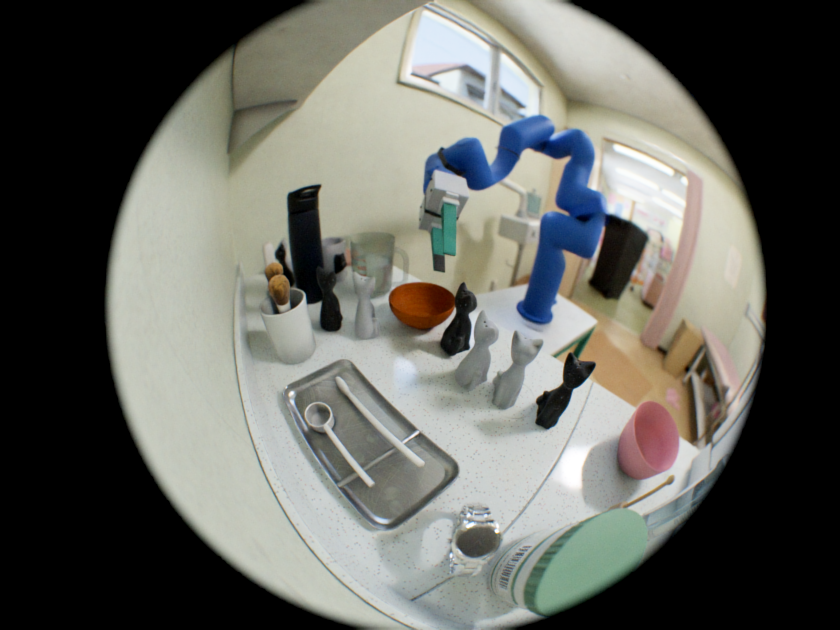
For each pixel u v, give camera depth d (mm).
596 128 1360
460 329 346
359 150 608
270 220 515
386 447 218
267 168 423
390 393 289
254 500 63
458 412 273
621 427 227
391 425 244
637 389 1180
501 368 346
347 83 412
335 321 373
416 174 822
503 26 444
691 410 790
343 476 175
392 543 117
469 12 300
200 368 94
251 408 162
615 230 2263
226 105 114
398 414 249
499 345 395
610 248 2408
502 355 373
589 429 237
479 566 71
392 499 163
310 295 434
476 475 196
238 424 125
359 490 165
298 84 219
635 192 4468
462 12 295
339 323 376
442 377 323
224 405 114
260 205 466
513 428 252
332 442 209
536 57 765
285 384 265
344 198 669
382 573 79
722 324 733
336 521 126
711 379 684
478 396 297
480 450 225
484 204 1225
